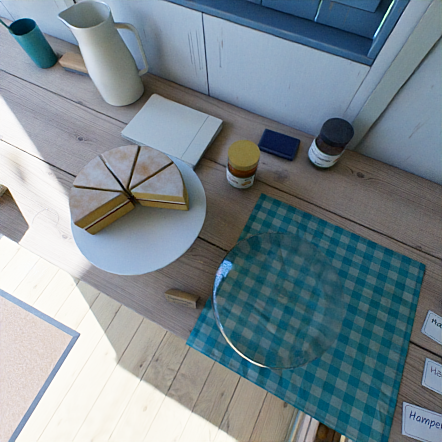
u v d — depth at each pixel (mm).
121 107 674
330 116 570
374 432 414
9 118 661
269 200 569
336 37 454
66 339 1277
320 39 452
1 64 735
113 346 1269
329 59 466
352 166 604
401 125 510
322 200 571
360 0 398
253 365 450
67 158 615
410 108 474
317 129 619
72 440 1131
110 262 435
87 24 567
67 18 531
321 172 598
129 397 1189
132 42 655
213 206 566
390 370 446
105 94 641
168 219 464
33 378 1215
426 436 412
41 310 1333
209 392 1196
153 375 1222
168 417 1160
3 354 1253
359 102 510
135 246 445
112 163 434
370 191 579
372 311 482
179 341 1276
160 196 422
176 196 415
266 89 588
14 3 738
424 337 467
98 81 605
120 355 1254
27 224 552
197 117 633
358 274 508
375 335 467
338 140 503
